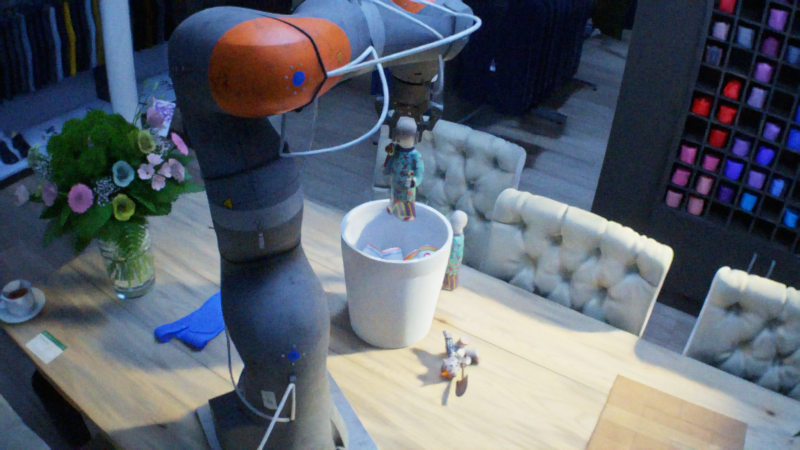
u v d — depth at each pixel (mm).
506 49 3332
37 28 3281
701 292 2626
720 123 2260
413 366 1390
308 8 769
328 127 4244
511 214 1651
